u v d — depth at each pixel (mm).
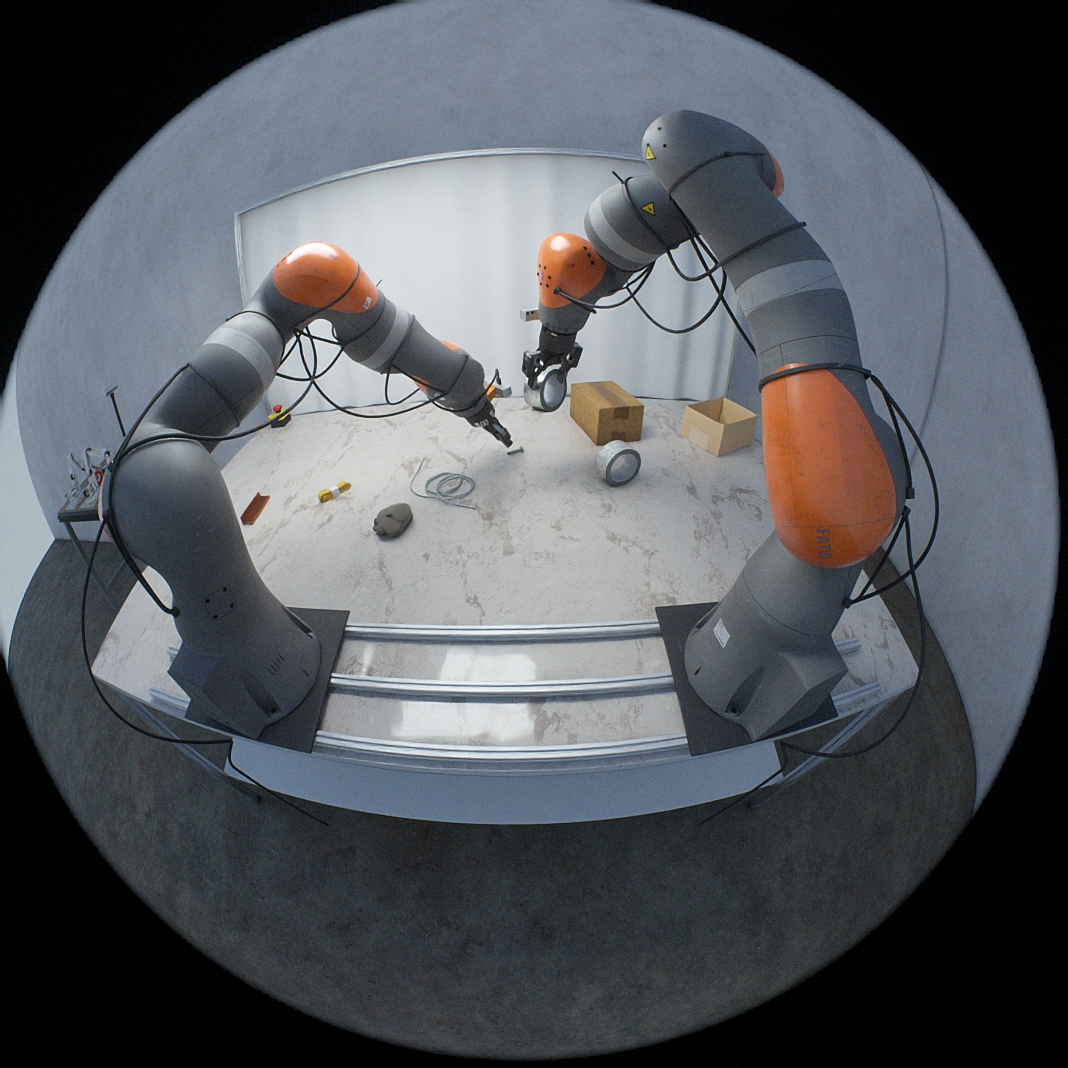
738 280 354
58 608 1610
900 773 963
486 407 988
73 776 657
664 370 1470
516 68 789
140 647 614
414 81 805
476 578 815
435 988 592
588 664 657
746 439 1224
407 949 725
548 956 731
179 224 1012
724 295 1267
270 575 816
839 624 667
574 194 1073
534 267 1246
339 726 558
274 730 511
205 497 366
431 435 1302
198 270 1209
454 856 1042
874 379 284
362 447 1262
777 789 948
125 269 1046
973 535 1209
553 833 1114
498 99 900
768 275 313
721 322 1334
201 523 362
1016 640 680
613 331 1384
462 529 933
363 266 1205
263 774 1008
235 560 435
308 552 877
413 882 949
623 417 1186
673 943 714
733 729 513
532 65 777
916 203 727
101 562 2089
